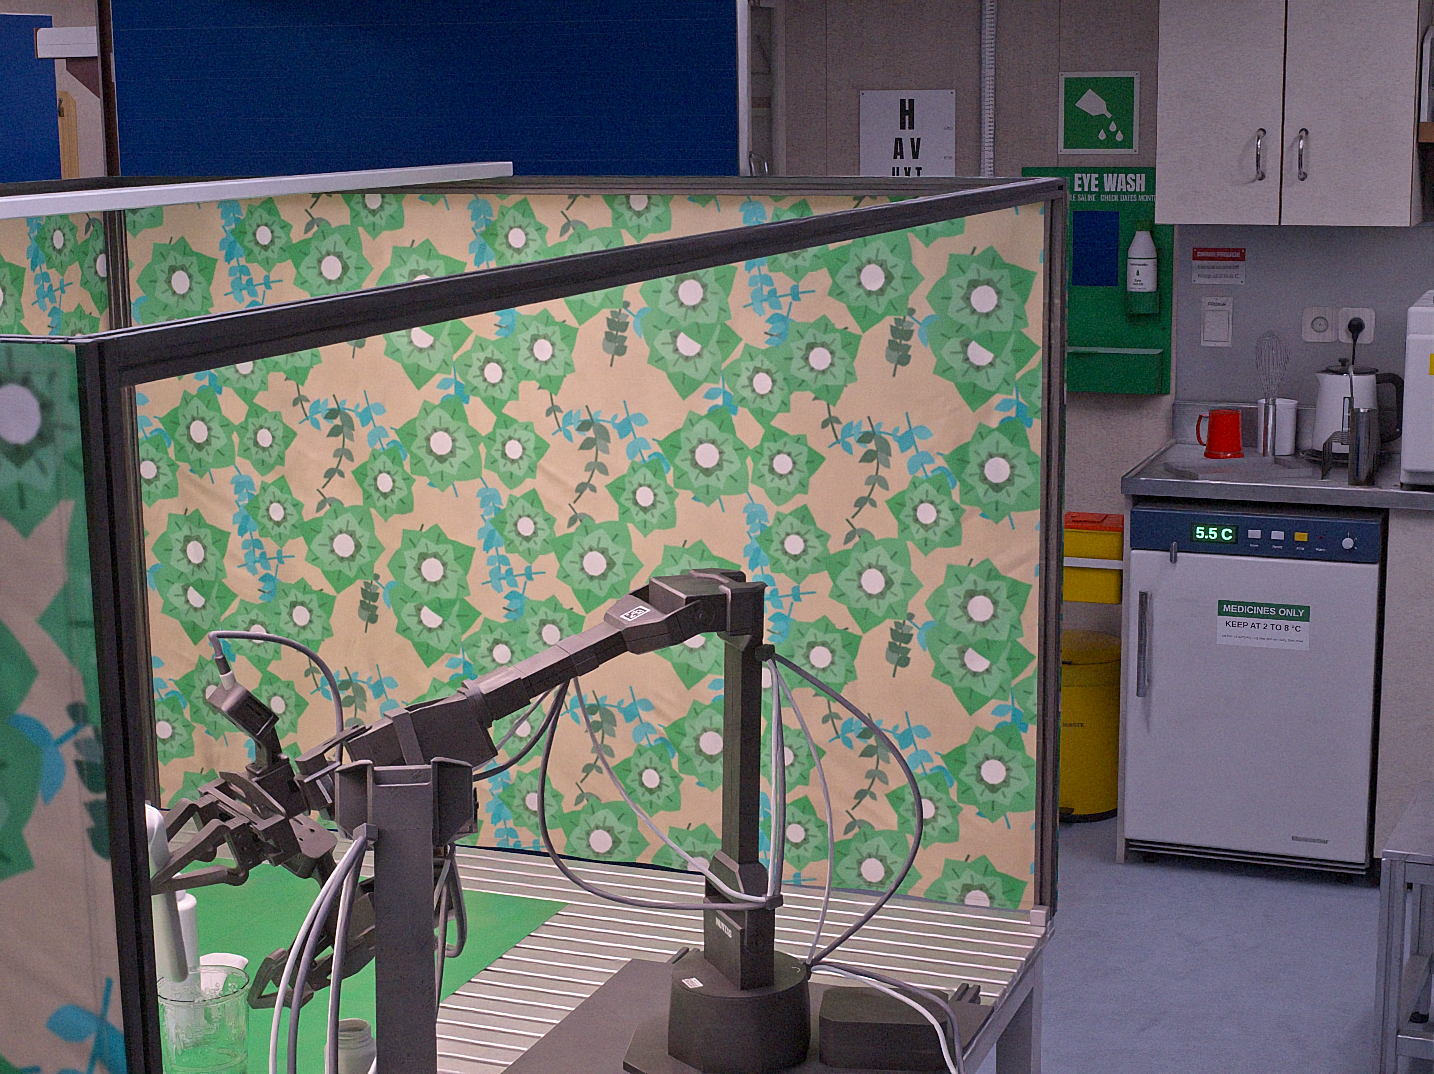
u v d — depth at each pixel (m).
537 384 2.654
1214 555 5.061
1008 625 2.496
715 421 2.581
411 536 2.743
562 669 1.957
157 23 3.717
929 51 5.712
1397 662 4.974
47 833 0.907
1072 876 5.229
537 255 2.623
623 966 2.328
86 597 0.881
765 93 5.782
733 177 2.491
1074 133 5.612
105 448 0.890
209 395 2.812
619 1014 2.207
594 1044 2.137
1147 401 5.670
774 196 2.503
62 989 0.920
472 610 2.738
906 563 2.528
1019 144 5.671
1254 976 4.623
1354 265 5.425
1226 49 5.135
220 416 2.812
